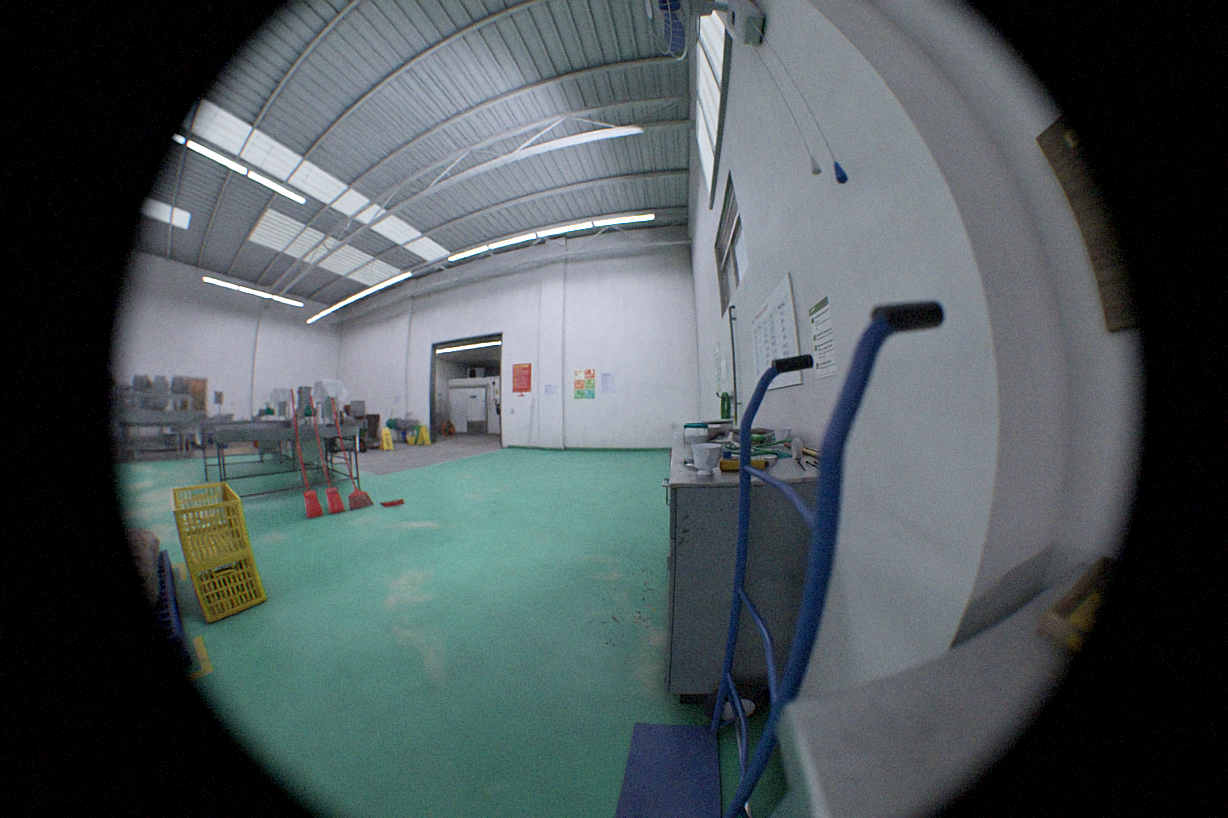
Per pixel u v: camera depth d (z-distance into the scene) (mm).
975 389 184
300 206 3390
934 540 226
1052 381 123
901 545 290
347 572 1141
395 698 501
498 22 1646
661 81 2897
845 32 176
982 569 142
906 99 165
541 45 2133
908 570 261
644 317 7121
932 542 229
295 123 1615
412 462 4893
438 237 6526
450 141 3568
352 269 6804
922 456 274
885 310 203
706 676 651
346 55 1148
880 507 360
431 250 7048
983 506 159
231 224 2389
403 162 3671
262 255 4108
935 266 223
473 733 475
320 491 2382
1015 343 145
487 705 605
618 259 7300
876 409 391
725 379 3278
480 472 4464
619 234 7326
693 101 2894
